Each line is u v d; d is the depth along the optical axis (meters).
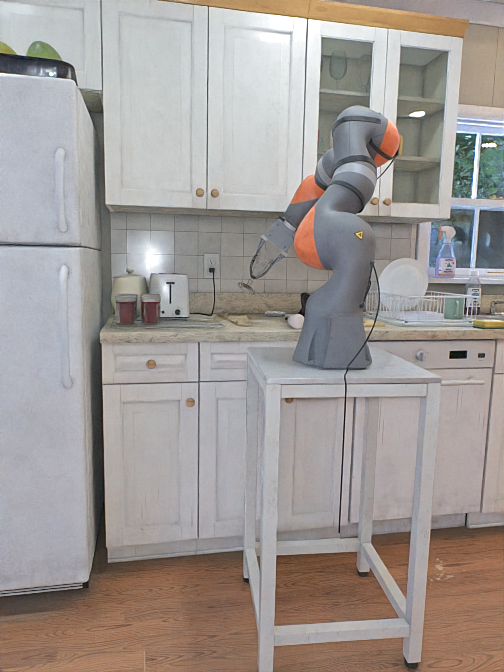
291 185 2.118
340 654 1.528
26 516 1.623
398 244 2.576
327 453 2.005
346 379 1.327
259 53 2.019
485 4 2.438
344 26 2.070
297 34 2.037
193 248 2.372
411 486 2.101
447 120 2.216
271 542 1.369
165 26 1.939
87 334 1.721
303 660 1.502
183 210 2.149
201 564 1.967
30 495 1.616
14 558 1.634
